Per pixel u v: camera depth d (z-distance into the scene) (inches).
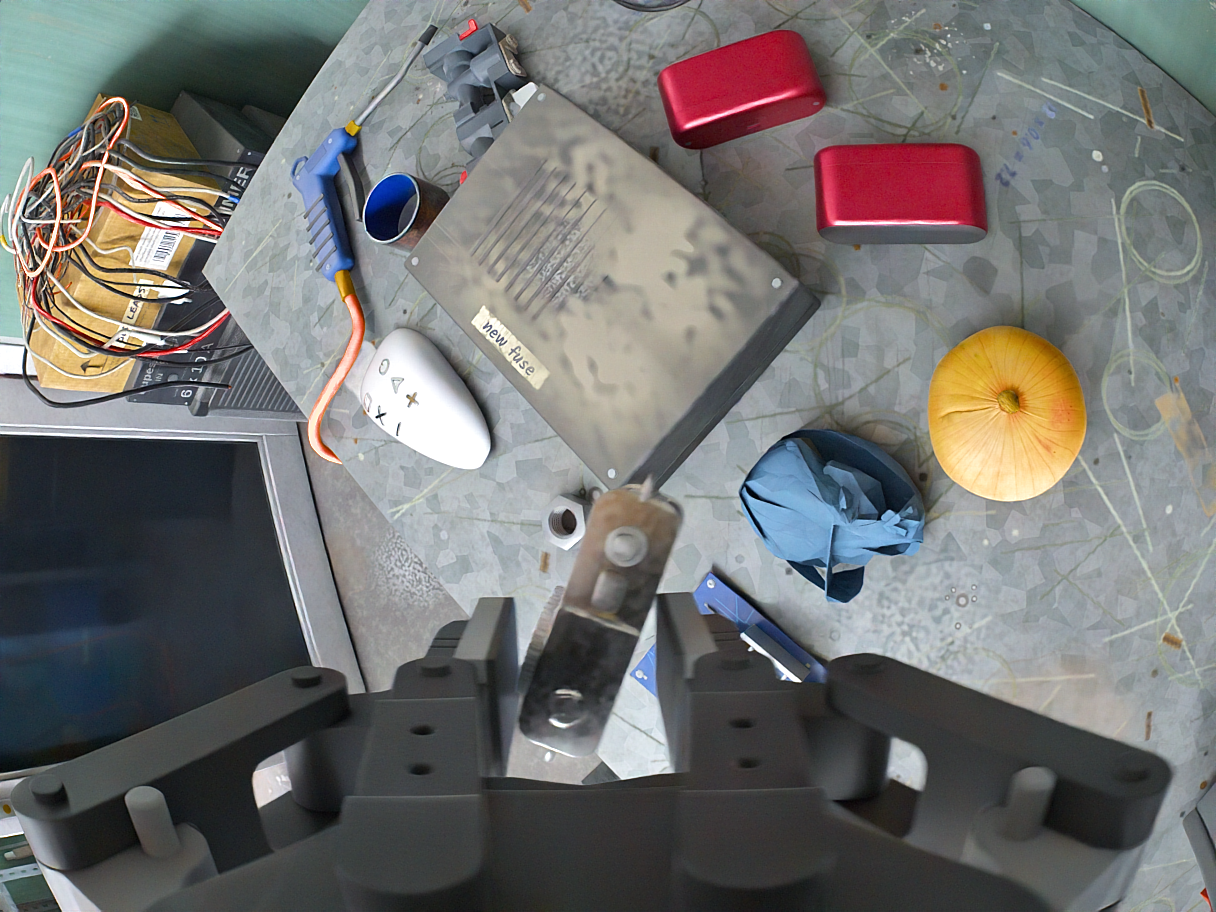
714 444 18.62
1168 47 11.98
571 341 17.32
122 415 52.74
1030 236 15.20
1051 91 14.69
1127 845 2.25
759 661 4.37
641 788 3.12
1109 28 13.76
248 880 2.25
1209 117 12.48
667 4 19.26
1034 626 15.05
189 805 2.96
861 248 17.06
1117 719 13.84
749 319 15.62
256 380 47.43
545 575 20.58
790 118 17.34
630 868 2.50
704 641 4.87
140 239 34.29
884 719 3.67
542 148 17.87
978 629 15.67
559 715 4.96
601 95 20.12
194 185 34.67
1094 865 2.25
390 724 3.21
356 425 23.66
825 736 4.00
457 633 5.57
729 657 4.31
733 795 2.42
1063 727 3.02
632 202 16.71
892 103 16.61
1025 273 15.29
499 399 21.31
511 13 21.58
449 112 22.44
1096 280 14.47
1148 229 13.74
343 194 24.33
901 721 3.55
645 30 19.55
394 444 22.94
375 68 24.04
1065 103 14.54
